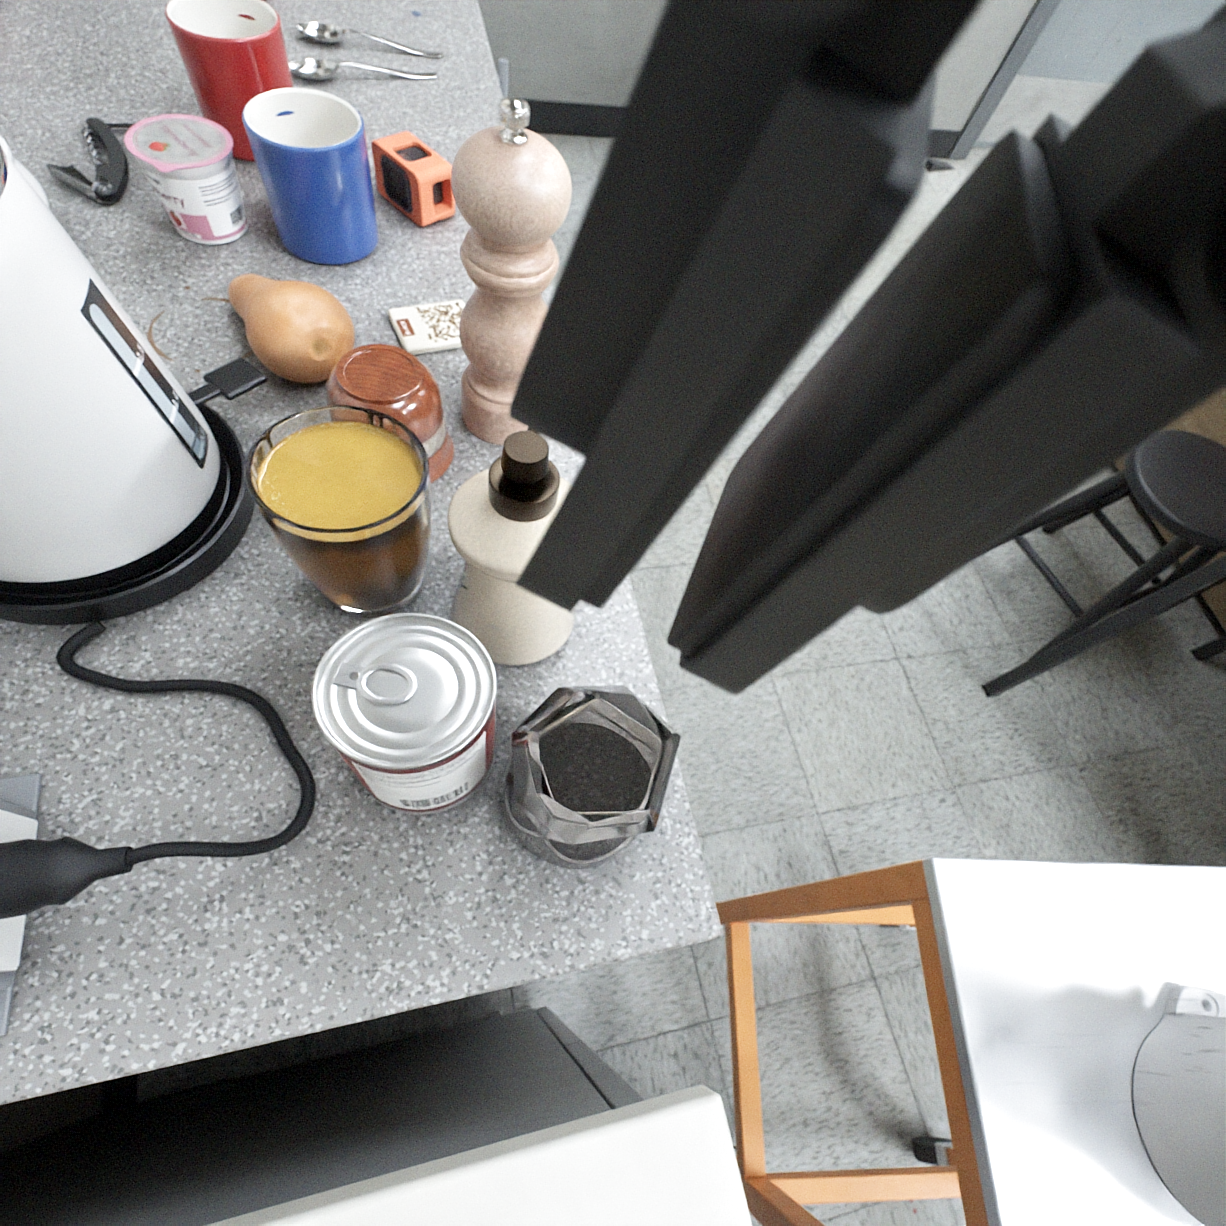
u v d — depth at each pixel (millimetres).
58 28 650
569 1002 1133
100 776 363
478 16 789
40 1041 309
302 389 502
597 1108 381
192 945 335
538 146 346
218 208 529
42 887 289
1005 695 1553
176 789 366
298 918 348
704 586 58
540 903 370
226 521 418
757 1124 926
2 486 314
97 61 637
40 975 320
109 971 325
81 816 353
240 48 531
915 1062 1178
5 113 584
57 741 367
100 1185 461
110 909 337
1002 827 1404
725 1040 1145
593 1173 320
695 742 1378
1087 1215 471
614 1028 1127
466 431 509
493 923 362
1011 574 1723
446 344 538
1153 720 1589
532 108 2193
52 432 311
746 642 52
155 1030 318
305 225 530
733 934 1031
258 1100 694
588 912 372
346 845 367
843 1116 1123
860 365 50
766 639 51
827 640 1542
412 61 724
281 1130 514
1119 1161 489
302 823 360
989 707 1531
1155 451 1337
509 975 352
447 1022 1092
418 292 568
